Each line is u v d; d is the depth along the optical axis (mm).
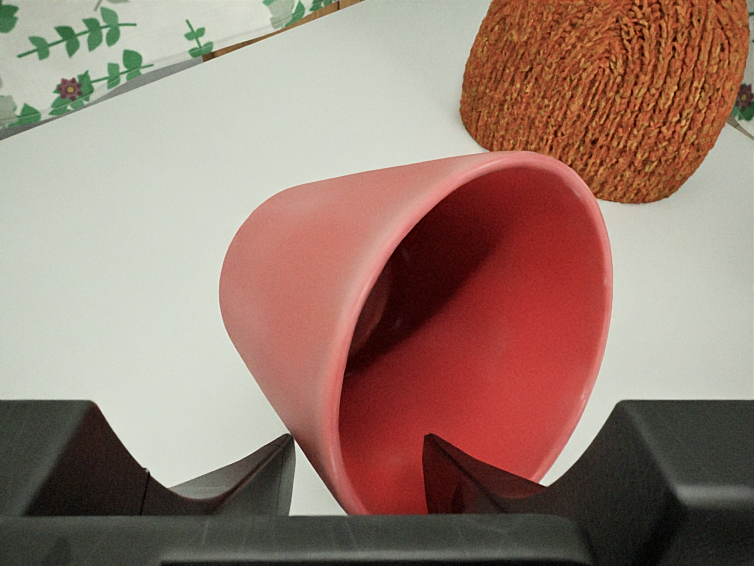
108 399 369
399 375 213
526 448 175
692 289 427
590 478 54
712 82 378
